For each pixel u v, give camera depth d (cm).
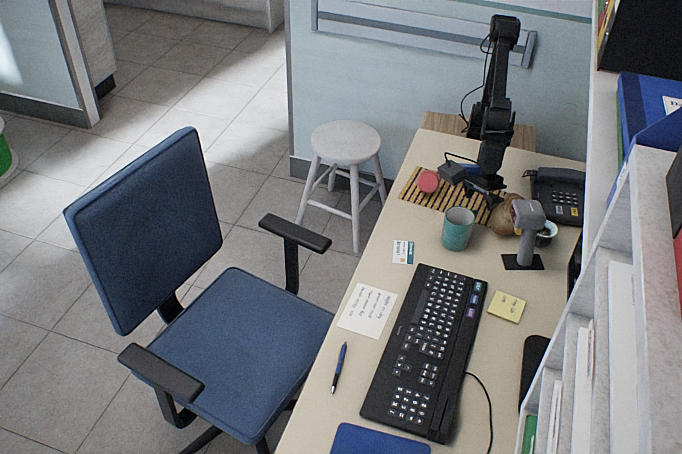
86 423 197.8
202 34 415.7
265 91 360.6
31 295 237.6
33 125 326.7
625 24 106.4
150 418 200.1
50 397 204.3
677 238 40.5
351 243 265.9
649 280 38.6
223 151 313.9
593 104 103.9
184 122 333.1
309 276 250.5
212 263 254.1
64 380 209.5
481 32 220.4
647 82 101.6
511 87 233.0
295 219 276.4
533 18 213.2
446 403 121.0
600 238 55.8
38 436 193.6
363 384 127.7
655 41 106.6
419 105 251.2
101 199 135.9
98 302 236.3
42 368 212.8
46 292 239.0
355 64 248.3
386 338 136.9
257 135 325.8
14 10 287.4
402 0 224.3
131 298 153.1
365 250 157.7
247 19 425.4
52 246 258.3
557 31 213.4
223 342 167.5
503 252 158.9
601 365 46.3
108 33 339.3
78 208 131.3
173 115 338.0
